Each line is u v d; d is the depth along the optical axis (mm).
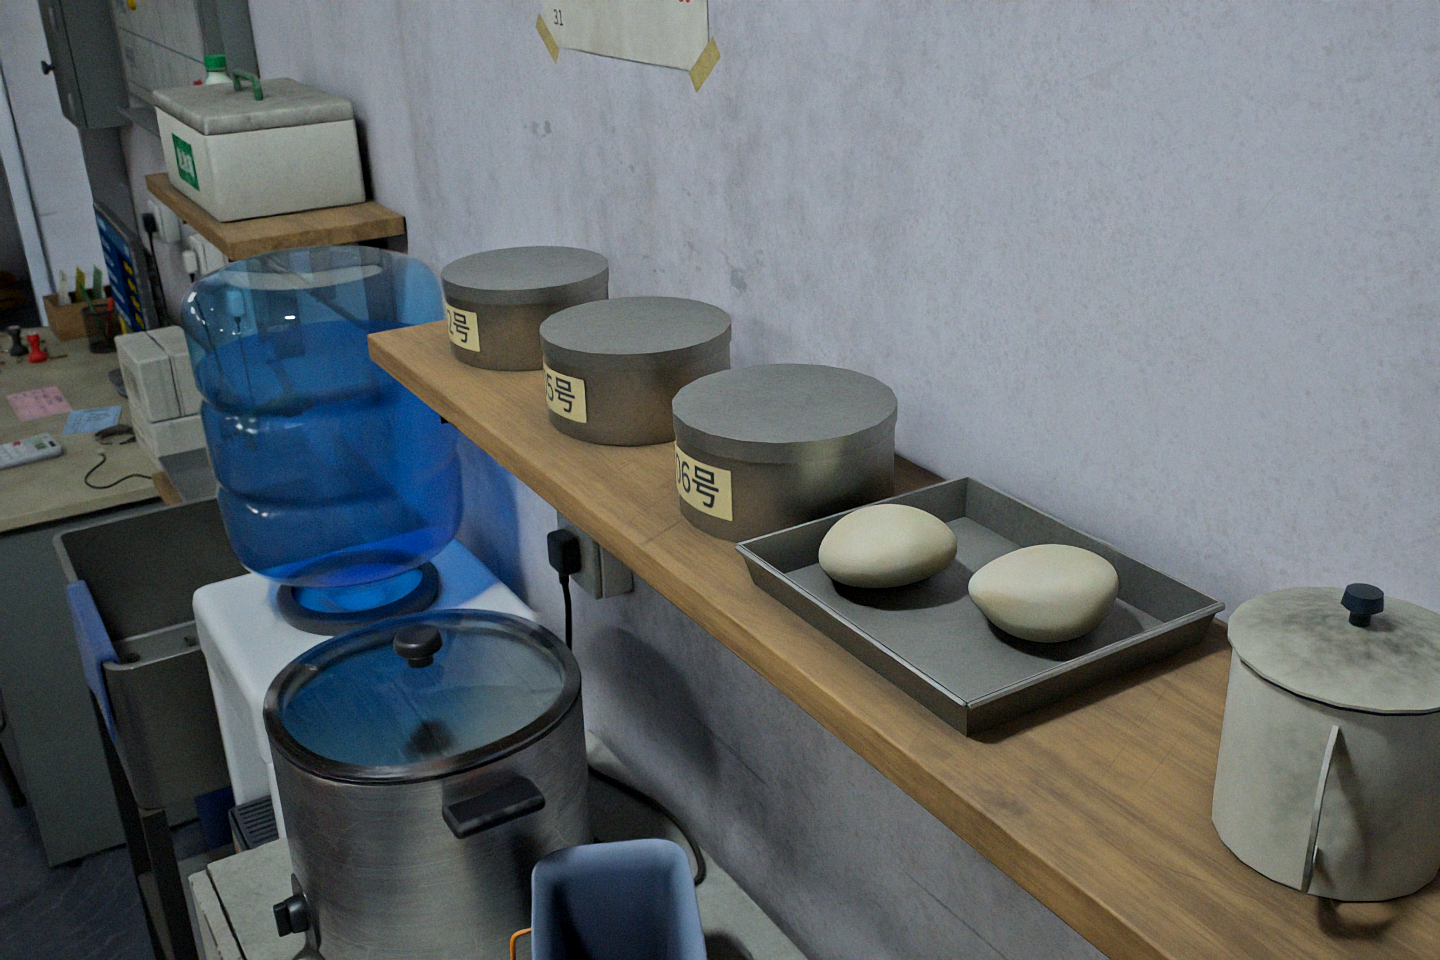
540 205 1428
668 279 1229
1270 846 567
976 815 623
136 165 3476
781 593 787
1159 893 567
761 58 1024
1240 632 571
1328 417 681
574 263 1214
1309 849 518
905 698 702
